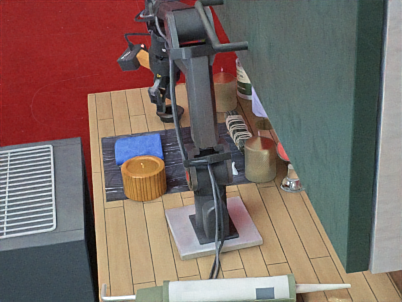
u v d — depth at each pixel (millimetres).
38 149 2075
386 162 549
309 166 669
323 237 1534
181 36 1432
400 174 556
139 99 2122
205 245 1510
